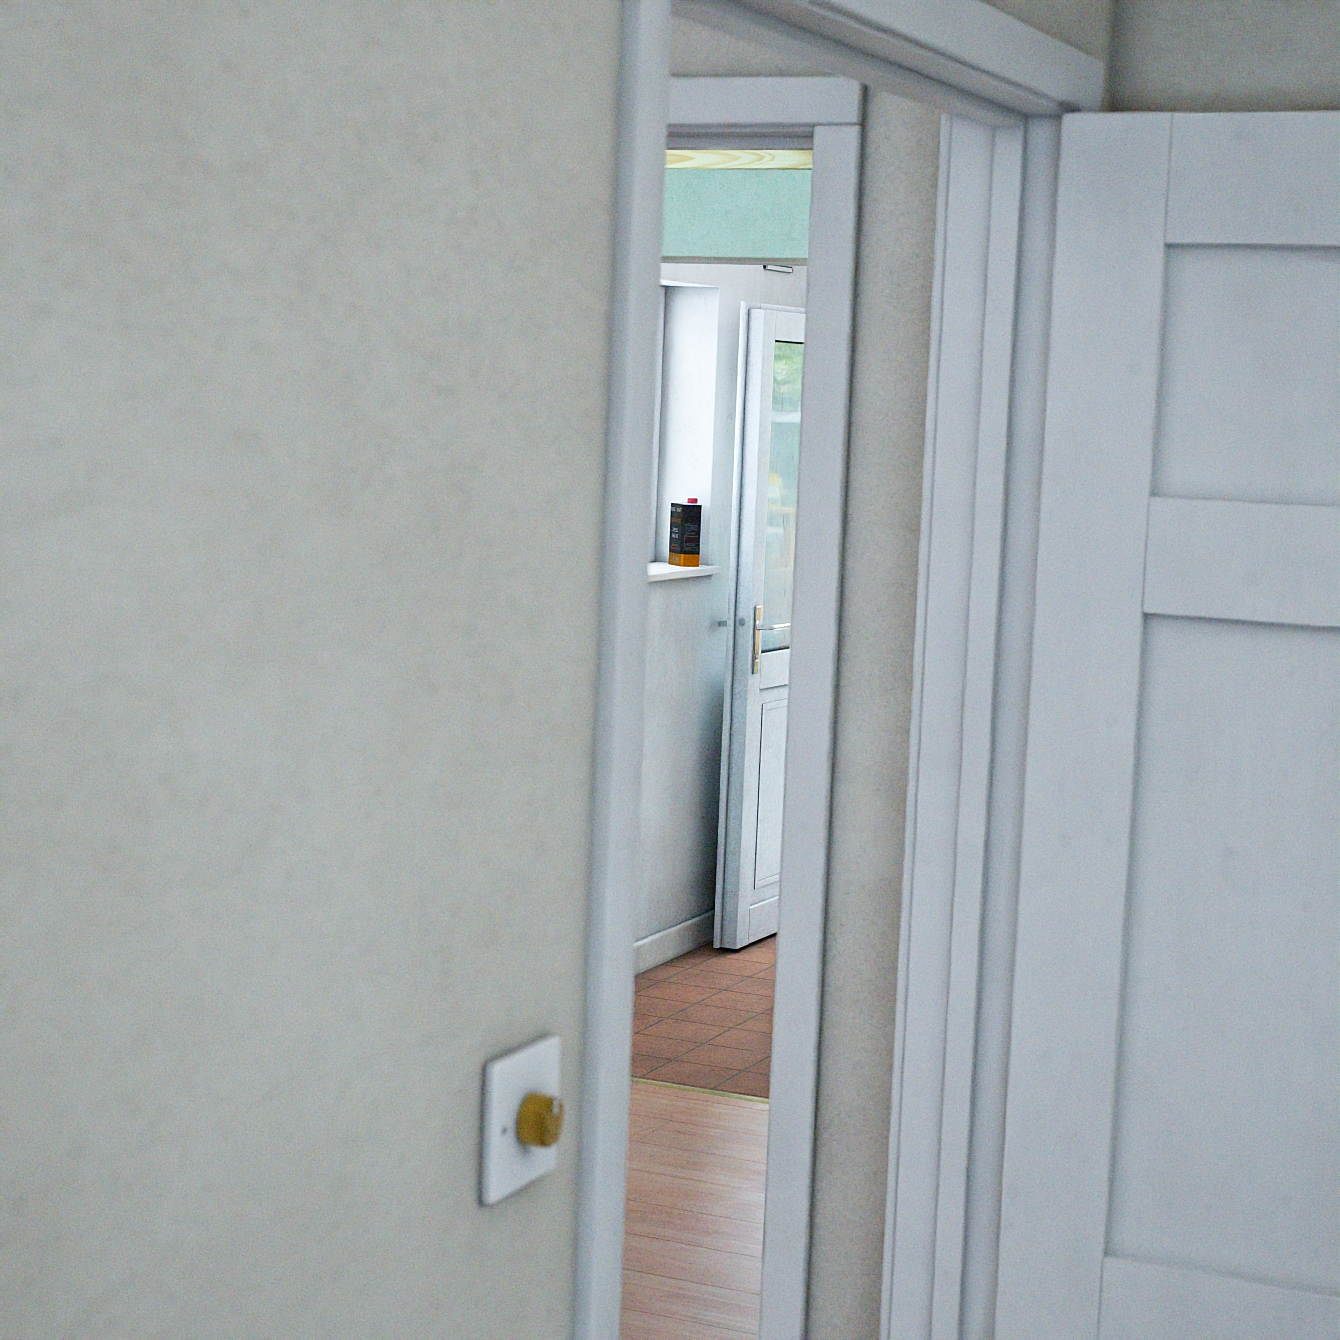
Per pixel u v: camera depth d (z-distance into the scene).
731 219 6.060
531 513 1.532
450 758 1.466
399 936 1.430
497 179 1.460
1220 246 2.406
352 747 1.368
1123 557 2.454
